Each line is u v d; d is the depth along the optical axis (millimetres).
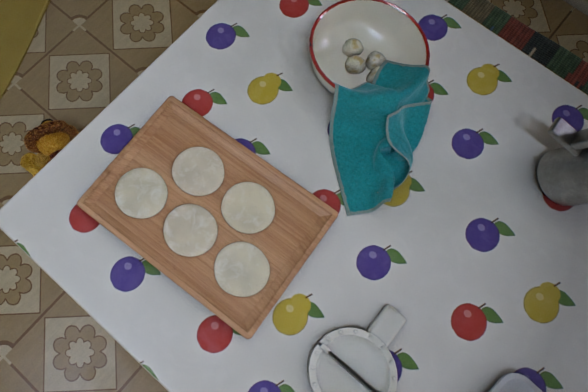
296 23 803
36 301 1422
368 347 652
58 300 1423
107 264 690
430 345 658
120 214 704
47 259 692
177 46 791
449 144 741
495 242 698
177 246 688
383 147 712
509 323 666
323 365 646
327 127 750
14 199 718
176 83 772
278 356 655
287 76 775
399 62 763
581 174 650
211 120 753
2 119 1587
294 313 671
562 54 1647
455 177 726
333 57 781
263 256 684
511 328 665
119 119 754
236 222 698
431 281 683
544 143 742
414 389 643
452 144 741
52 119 1587
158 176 718
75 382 1359
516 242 698
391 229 704
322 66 770
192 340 661
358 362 649
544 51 1651
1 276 1443
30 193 720
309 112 757
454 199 717
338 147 739
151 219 702
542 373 648
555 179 684
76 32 1680
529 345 658
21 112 1594
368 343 651
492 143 742
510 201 716
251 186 713
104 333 1396
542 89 768
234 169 723
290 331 664
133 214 702
